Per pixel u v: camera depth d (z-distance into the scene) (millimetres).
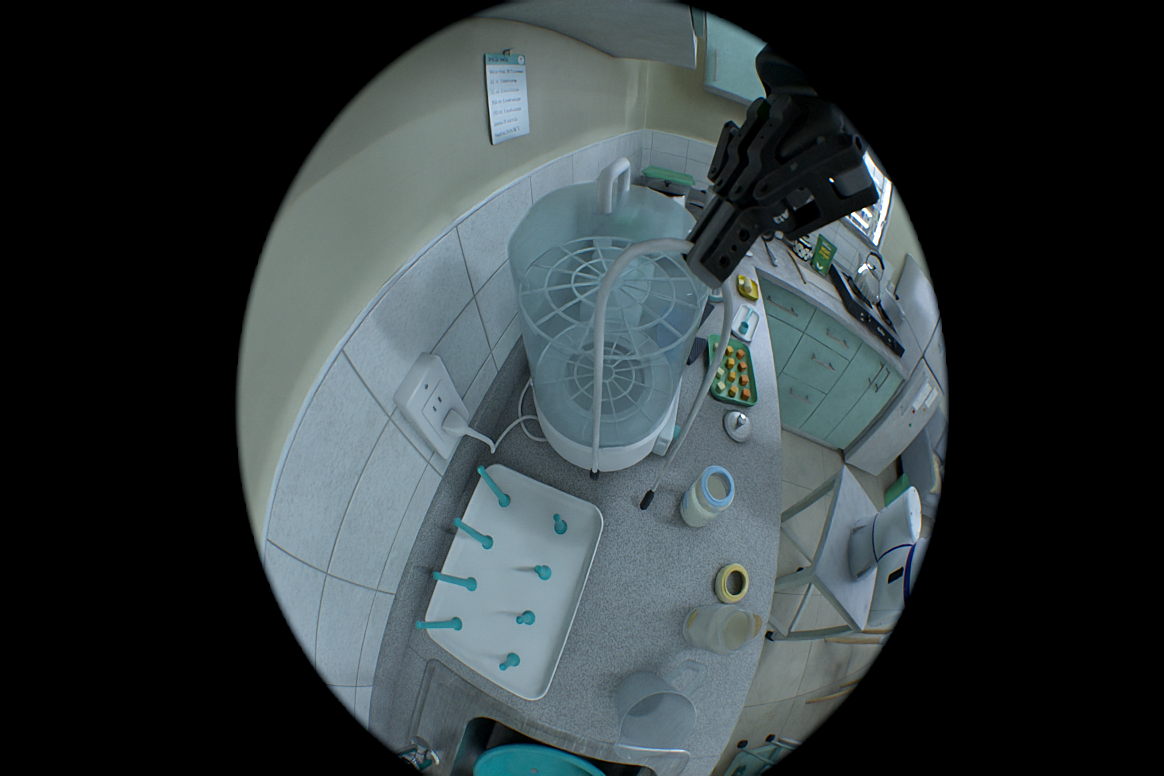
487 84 190
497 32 127
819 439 1416
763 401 540
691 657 302
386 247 193
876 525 395
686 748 205
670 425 426
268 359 82
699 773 160
